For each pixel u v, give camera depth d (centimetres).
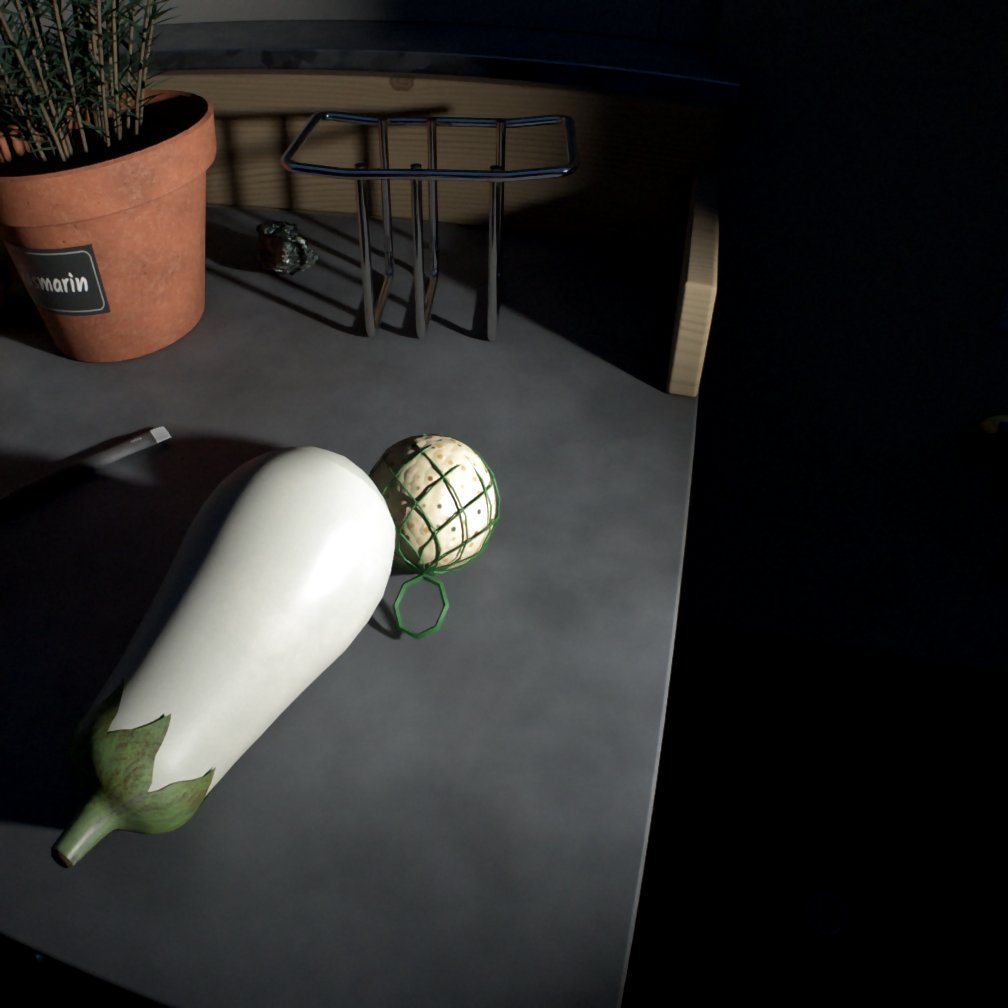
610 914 26.5
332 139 61.1
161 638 27.4
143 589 36.5
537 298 55.4
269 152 62.8
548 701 32.8
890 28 55.9
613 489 41.8
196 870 27.2
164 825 26.1
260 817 28.8
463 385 48.0
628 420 45.9
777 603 97.1
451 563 35.1
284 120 60.8
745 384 79.8
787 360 77.0
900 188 63.8
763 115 63.2
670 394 47.7
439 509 33.8
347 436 44.6
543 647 34.7
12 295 53.5
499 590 37.0
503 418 45.8
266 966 24.9
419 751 31.1
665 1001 82.3
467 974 24.9
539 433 44.9
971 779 101.3
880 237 67.0
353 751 31.0
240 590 28.0
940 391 74.6
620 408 46.7
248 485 30.0
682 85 59.8
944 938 95.2
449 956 25.4
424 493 33.8
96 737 25.3
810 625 98.1
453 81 56.3
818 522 88.1
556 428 45.3
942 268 67.1
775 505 88.1
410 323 52.9
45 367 49.6
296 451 31.6
